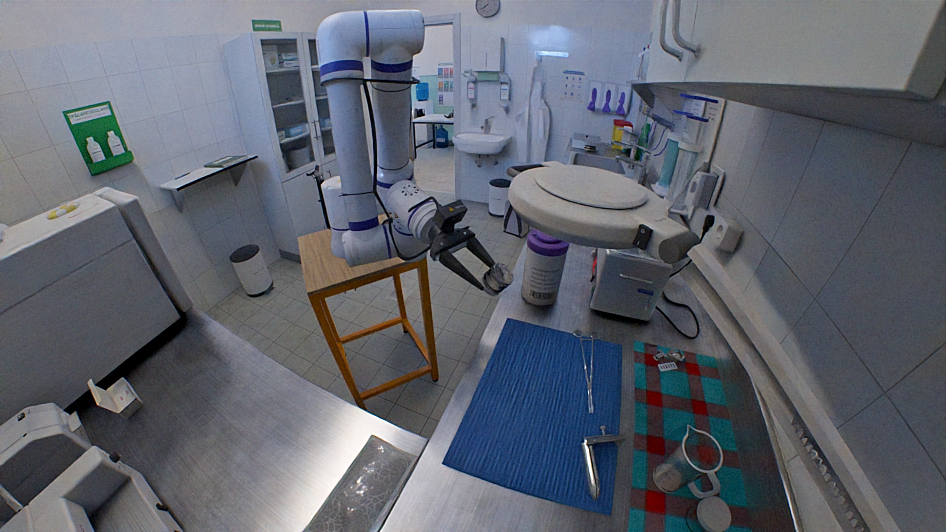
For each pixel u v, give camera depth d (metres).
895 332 0.203
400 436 0.508
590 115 2.671
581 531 0.359
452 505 0.405
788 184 0.455
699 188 0.823
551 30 2.363
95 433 0.398
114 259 0.506
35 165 0.825
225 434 0.466
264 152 1.993
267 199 2.273
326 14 2.324
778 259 0.469
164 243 1.602
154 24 1.144
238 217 2.156
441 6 2.559
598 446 0.464
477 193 3.621
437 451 0.486
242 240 2.237
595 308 0.767
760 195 0.560
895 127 0.144
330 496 0.403
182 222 1.705
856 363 0.248
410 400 1.509
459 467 0.458
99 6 0.859
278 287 2.285
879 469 0.176
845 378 0.260
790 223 0.442
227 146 1.905
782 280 0.447
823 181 0.356
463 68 2.866
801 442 0.149
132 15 1.019
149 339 0.610
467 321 2.010
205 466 0.406
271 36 1.595
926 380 0.156
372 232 0.798
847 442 0.227
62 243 0.393
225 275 2.132
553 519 0.380
